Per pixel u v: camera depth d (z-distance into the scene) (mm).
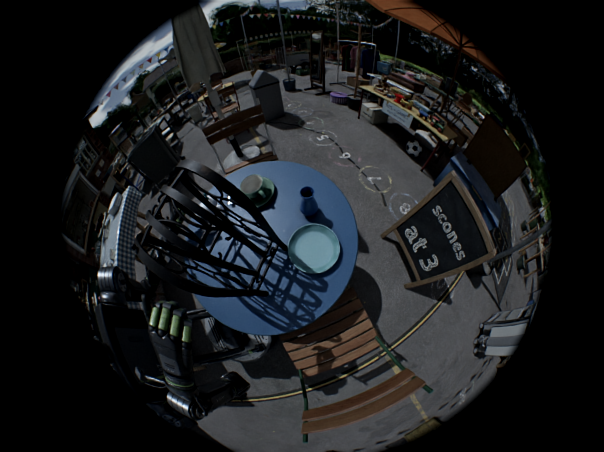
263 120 828
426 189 1352
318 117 1975
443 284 940
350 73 3514
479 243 415
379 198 1334
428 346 722
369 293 1012
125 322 116
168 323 130
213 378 690
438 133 974
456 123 2243
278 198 538
